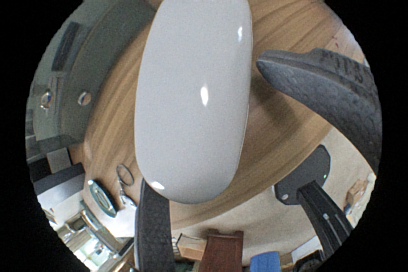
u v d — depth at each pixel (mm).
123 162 113
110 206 149
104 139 117
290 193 606
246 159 82
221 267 594
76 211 750
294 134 70
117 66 94
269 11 52
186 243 959
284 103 69
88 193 194
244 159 82
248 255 1147
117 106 102
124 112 100
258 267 809
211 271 551
